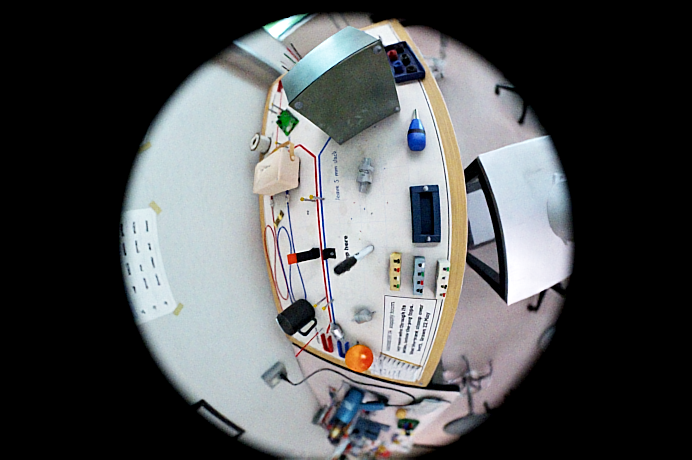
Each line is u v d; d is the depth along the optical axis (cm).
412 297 24.6
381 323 28.5
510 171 16.8
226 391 22.4
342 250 30.2
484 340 74.1
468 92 52.1
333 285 32.9
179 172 19.6
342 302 32.5
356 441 41.6
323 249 30.3
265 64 25.8
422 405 25.6
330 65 9.6
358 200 26.9
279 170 26.5
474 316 79.7
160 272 16.2
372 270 27.7
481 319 76.4
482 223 51.3
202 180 26.4
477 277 77.8
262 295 46.2
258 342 40.8
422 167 20.5
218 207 32.2
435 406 23.1
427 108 17.2
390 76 11.9
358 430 37.5
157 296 14.4
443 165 18.7
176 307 18.6
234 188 36.5
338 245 30.5
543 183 12.2
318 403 65.4
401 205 23.3
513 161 15.8
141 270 11.5
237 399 24.2
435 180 19.9
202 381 17.2
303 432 44.0
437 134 17.9
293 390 49.7
